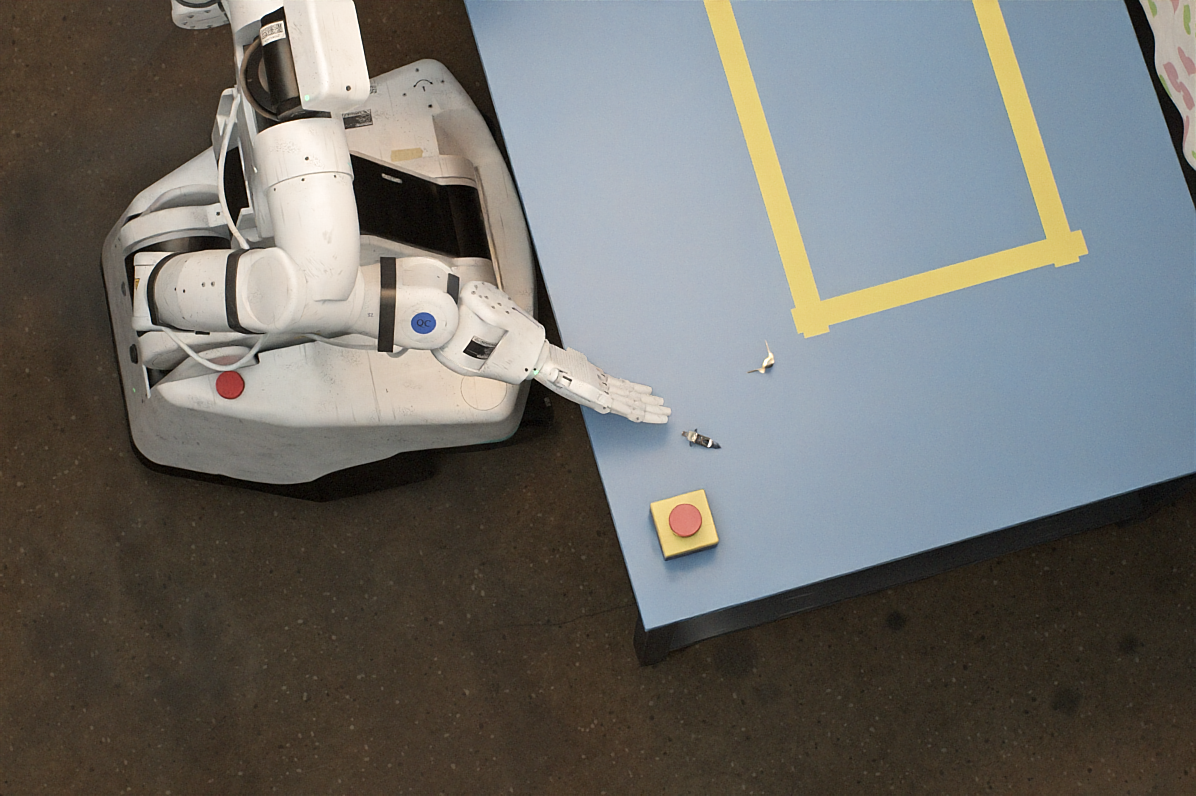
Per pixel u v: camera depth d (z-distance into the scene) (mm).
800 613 3823
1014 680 3998
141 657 3996
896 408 3279
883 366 3289
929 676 3998
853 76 3359
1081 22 3375
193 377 3696
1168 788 3968
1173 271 3314
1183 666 4003
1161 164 3340
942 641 4008
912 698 3992
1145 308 3305
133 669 3992
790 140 3342
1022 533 3818
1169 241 3321
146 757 3967
